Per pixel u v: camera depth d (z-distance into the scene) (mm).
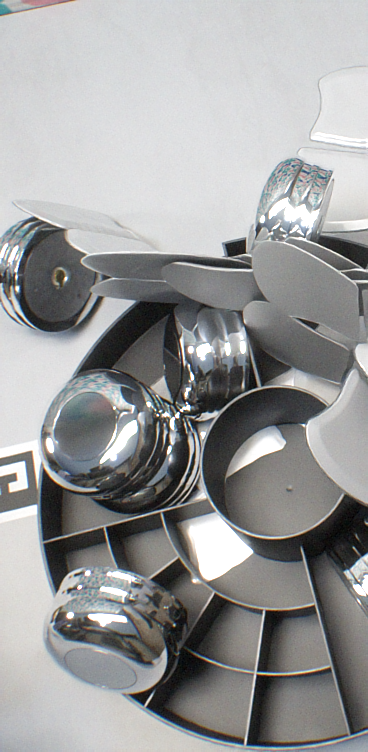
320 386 741
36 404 767
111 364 762
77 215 761
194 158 832
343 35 868
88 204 821
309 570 671
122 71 861
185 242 808
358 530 661
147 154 835
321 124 837
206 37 870
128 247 718
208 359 684
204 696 688
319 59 861
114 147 837
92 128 844
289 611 664
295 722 682
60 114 849
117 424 664
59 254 750
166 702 688
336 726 680
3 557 730
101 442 662
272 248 568
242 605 664
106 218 792
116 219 816
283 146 834
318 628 701
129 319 743
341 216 809
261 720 683
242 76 857
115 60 865
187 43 869
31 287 734
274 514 718
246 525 716
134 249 719
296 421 735
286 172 662
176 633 619
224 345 690
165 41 870
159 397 702
